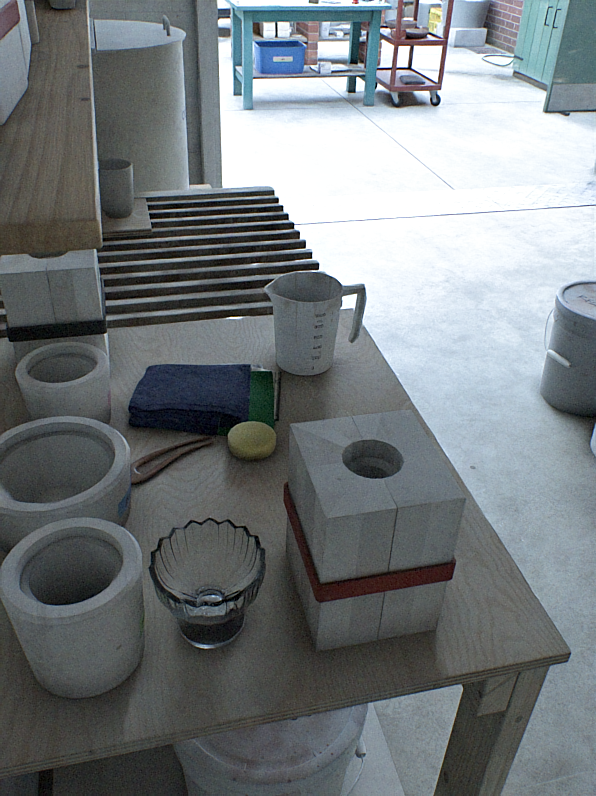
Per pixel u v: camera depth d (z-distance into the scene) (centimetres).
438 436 238.2
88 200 43.6
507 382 265.6
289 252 159.9
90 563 73.6
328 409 112.2
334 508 66.3
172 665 74.8
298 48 571.5
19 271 104.5
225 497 95.5
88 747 67.5
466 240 372.8
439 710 158.5
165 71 185.9
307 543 74.6
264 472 99.7
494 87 667.9
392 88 583.4
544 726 156.1
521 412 250.4
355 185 437.3
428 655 76.6
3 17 56.4
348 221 389.7
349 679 74.0
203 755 101.2
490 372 270.8
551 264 351.4
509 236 378.7
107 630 66.3
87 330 111.3
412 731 154.4
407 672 74.8
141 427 107.2
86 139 53.8
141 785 125.9
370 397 115.1
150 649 76.3
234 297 143.1
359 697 72.8
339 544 67.7
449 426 242.8
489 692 80.2
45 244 41.4
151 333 129.6
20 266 105.8
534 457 230.6
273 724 105.8
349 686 73.4
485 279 335.8
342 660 75.8
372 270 340.5
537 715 158.2
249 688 72.9
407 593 74.4
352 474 70.2
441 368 272.2
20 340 109.7
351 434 75.4
